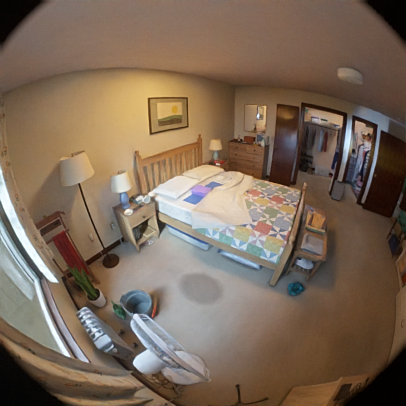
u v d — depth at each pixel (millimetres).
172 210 2222
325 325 1036
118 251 2186
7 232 501
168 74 2170
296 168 3879
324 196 3509
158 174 2689
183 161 3014
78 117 1366
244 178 2851
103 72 1369
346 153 2921
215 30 834
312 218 1772
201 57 1561
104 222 2039
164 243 2389
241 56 1456
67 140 1347
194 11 546
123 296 1336
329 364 569
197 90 2825
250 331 1210
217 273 1919
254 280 1787
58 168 1341
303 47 842
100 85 1423
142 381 647
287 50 1020
